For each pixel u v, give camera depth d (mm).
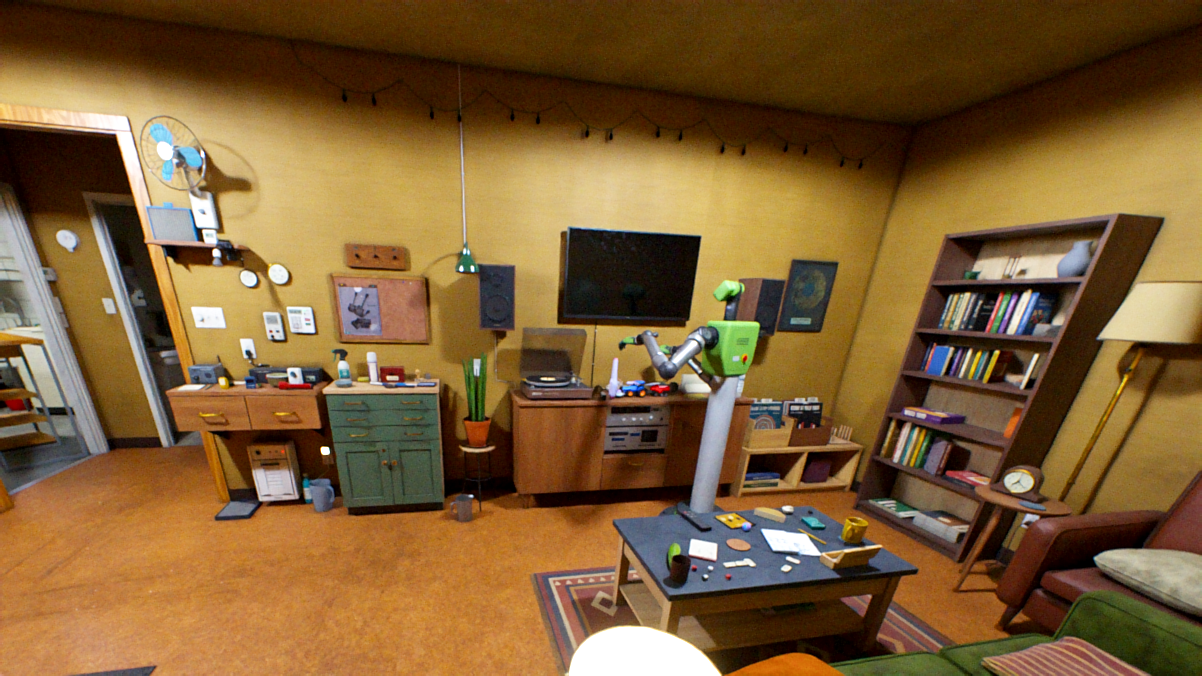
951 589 2469
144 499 3166
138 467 3716
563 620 2114
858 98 2737
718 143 2918
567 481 3134
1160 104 2061
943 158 2960
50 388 4947
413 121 2554
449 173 2685
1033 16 1932
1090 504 2355
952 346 2821
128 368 3909
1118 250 2080
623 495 3518
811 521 2115
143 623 2007
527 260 2958
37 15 2114
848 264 3426
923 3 1876
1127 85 2157
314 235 2668
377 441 2847
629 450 3282
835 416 3895
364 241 2731
